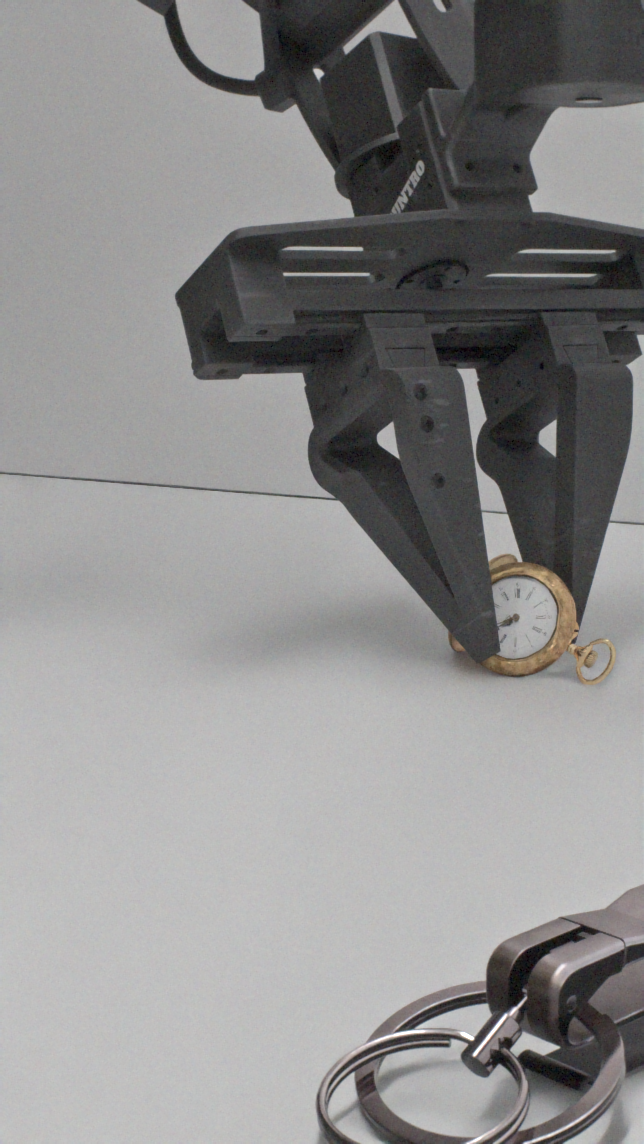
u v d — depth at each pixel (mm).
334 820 414
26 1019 310
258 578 680
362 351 533
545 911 363
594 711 509
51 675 535
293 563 710
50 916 355
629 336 609
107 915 356
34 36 883
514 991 285
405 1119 279
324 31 599
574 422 549
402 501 549
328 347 554
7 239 905
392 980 329
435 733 484
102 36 871
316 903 365
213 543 748
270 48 590
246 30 845
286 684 531
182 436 887
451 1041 284
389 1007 318
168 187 871
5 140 897
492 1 498
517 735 484
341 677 540
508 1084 291
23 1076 290
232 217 861
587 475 550
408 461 524
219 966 334
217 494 873
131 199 878
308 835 404
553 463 582
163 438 891
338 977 330
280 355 549
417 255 552
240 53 848
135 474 899
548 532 566
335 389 546
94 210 886
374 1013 316
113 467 903
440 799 431
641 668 558
